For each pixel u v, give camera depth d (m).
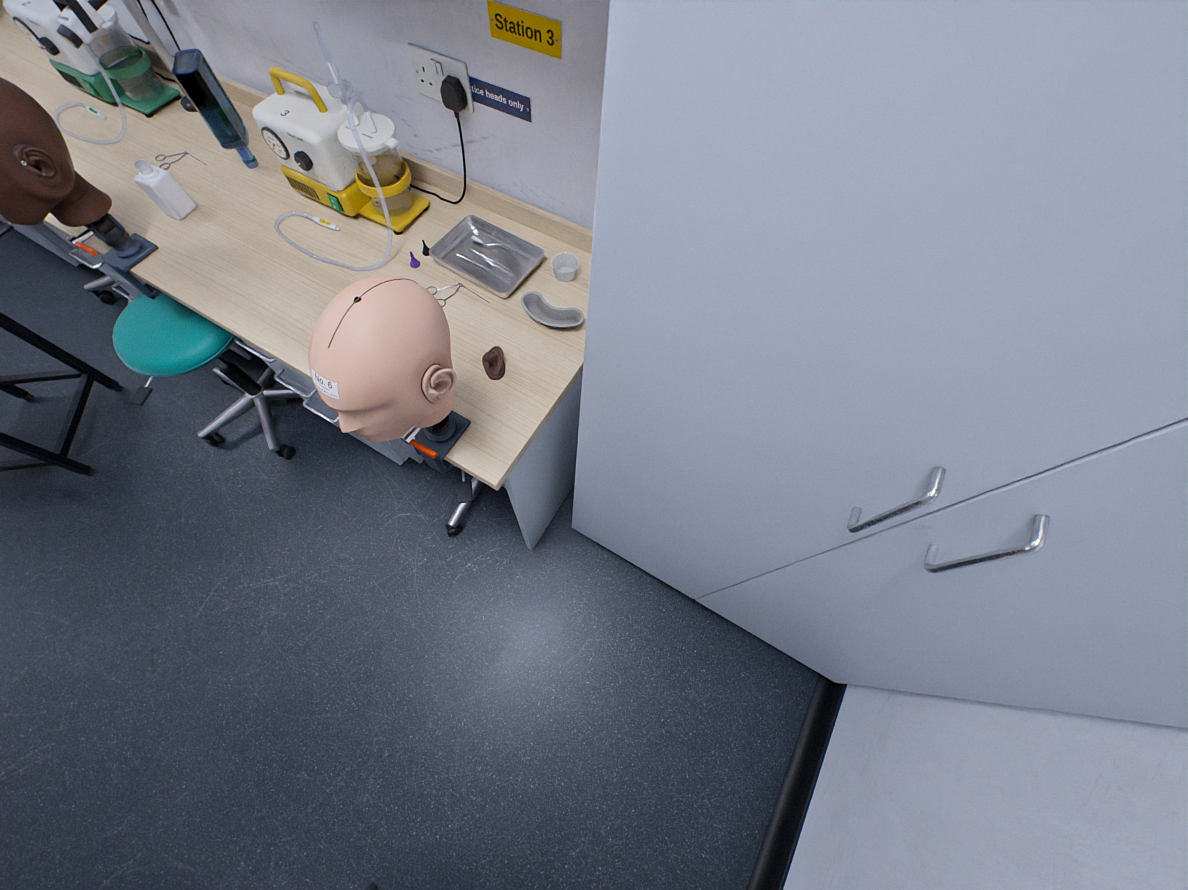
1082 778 0.646
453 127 0.981
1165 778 0.567
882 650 0.871
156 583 1.475
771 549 0.768
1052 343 0.289
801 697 1.330
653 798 1.232
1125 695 0.560
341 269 1.011
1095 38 0.188
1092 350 0.280
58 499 1.596
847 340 0.366
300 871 1.173
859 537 0.592
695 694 1.335
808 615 0.933
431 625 1.417
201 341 1.234
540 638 1.400
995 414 0.349
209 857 1.186
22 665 1.377
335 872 1.172
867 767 1.030
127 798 1.239
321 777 1.256
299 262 1.021
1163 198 0.214
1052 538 0.419
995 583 0.518
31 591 1.467
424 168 1.087
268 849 1.192
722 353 0.453
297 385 1.321
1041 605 0.506
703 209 0.341
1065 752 0.682
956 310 0.303
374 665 1.371
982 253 0.270
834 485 0.530
